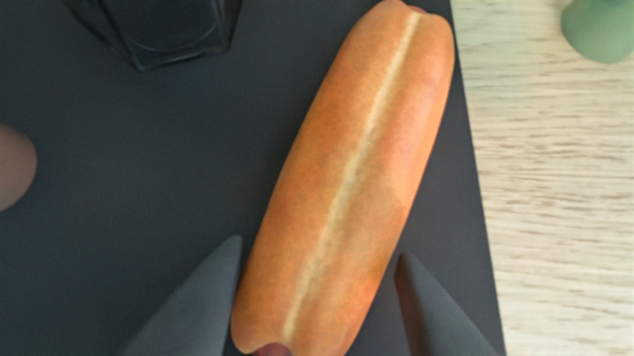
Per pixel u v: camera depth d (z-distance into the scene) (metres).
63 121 0.188
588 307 0.183
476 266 0.182
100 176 0.182
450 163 0.194
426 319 0.134
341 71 0.171
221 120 0.192
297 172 0.157
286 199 0.154
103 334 0.166
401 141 0.161
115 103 0.192
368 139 0.160
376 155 0.158
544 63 0.214
